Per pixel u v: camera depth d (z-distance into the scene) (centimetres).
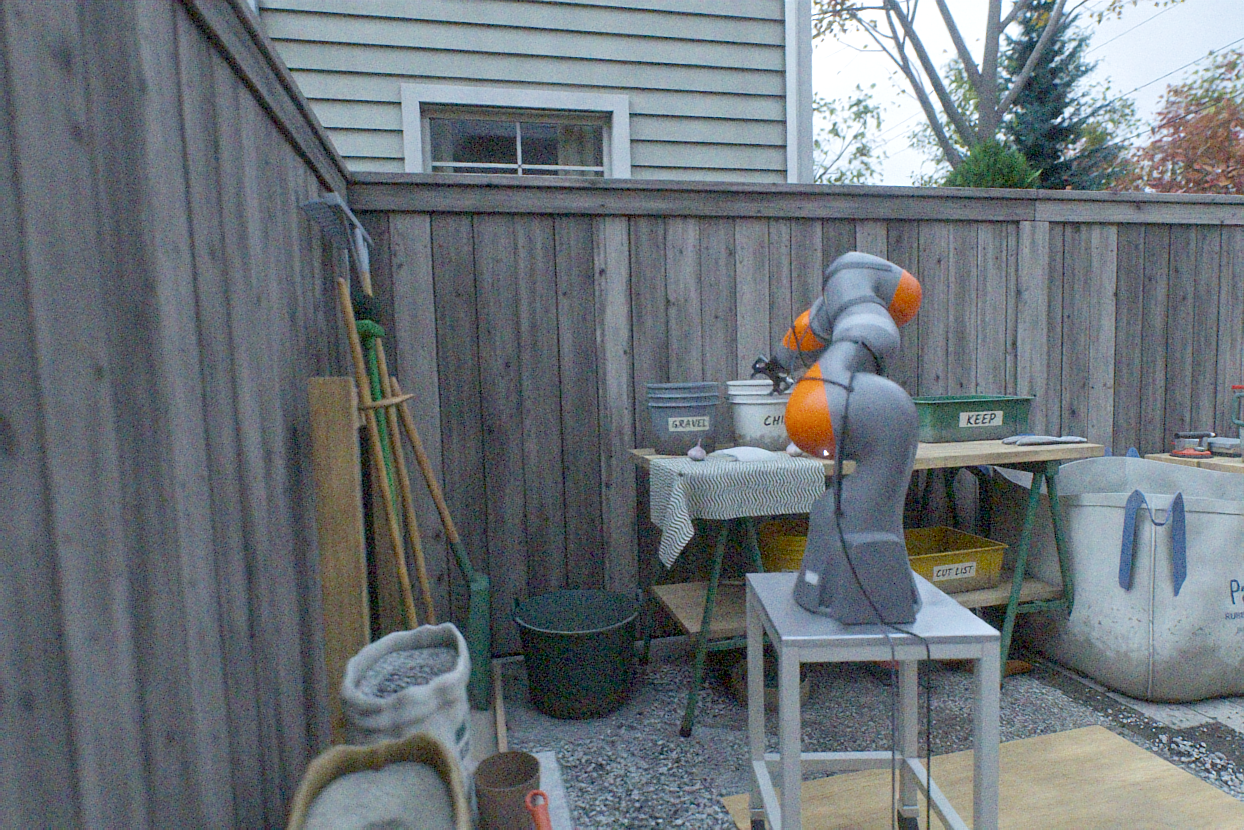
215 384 109.4
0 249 60.2
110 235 79.1
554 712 217.3
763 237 266.5
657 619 267.8
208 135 111.6
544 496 255.3
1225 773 177.5
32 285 64.4
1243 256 316.1
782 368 206.6
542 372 252.1
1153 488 281.5
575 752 196.4
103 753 72.5
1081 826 159.0
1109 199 295.2
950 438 244.1
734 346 267.0
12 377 61.0
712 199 259.4
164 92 95.6
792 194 266.1
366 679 128.9
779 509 200.7
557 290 251.3
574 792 179.0
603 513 260.5
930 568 229.0
